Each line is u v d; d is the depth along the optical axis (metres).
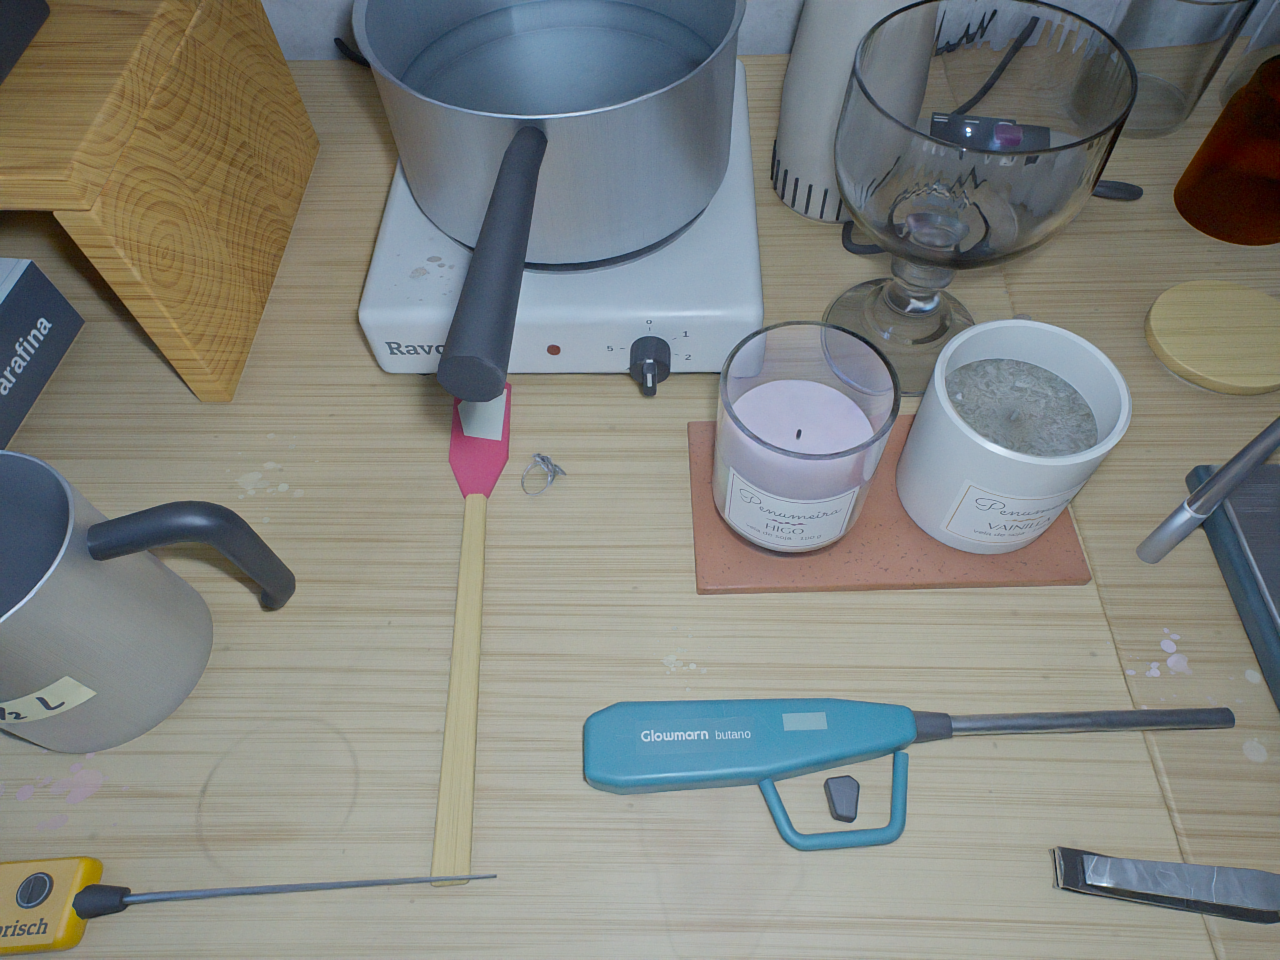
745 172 0.480
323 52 0.671
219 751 0.373
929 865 0.340
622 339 0.438
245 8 0.499
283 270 0.534
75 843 0.355
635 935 0.330
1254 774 0.357
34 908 0.329
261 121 0.515
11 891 0.332
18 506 0.354
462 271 0.442
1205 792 0.353
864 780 0.358
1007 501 0.360
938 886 0.336
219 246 0.466
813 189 0.522
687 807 0.354
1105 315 0.495
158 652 0.359
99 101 0.379
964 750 0.364
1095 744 0.364
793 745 0.348
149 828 0.357
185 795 0.363
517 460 0.452
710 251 0.445
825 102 0.476
